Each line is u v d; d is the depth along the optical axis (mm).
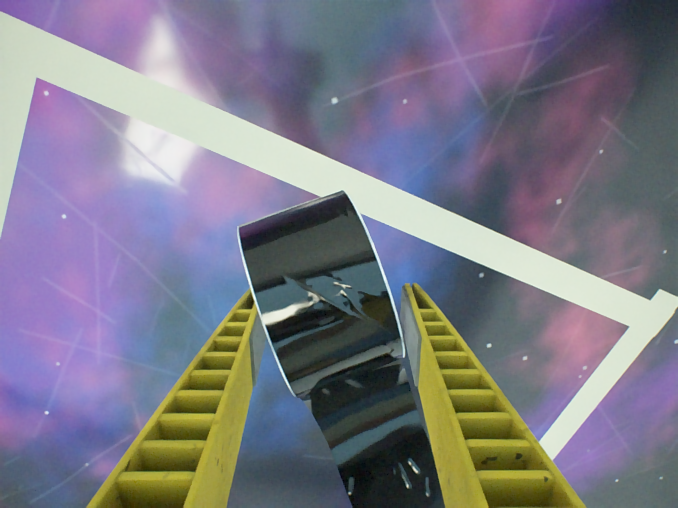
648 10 387
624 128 425
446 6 370
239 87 378
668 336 526
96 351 458
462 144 415
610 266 481
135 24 353
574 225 458
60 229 408
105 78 365
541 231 457
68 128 377
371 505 207
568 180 439
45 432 490
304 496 565
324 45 372
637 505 636
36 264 418
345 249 160
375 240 443
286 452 535
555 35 387
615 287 492
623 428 575
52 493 523
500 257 463
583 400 550
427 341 143
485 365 515
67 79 362
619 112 418
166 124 383
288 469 545
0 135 373
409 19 371
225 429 115
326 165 410
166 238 421
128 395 482
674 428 585
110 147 386
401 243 447
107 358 463
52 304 434
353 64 380
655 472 613
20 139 376
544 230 457
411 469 209
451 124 407
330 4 361
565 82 403
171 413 113
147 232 417
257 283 158
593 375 537
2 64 354
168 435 113
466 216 443
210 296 448
